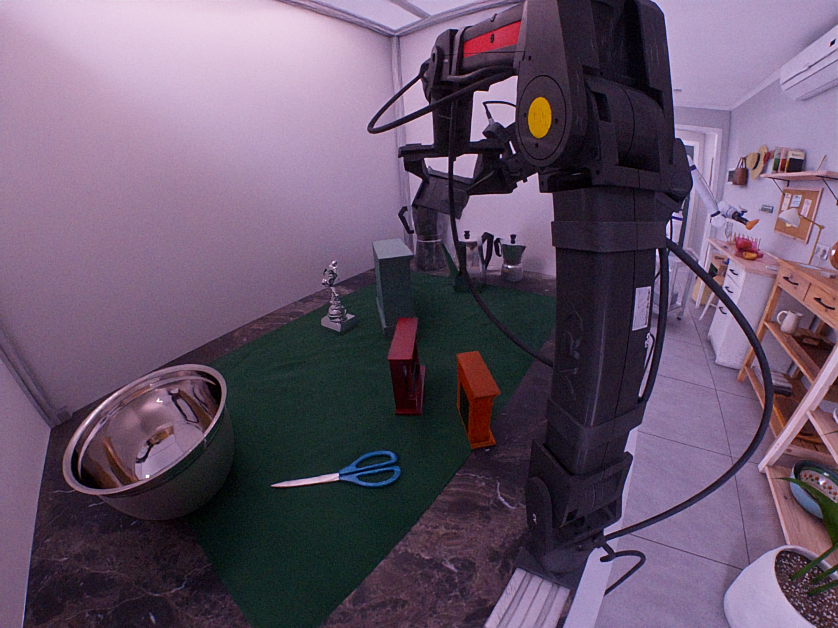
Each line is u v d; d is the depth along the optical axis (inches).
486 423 16.44
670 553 27.59
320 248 41.56
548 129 5.26
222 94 24.32
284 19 25.90
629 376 6.44
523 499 13.40
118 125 17.30
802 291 33.92
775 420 36.60
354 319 31.58
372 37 37.13
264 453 16.78
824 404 34.74
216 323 31.16
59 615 5.80
